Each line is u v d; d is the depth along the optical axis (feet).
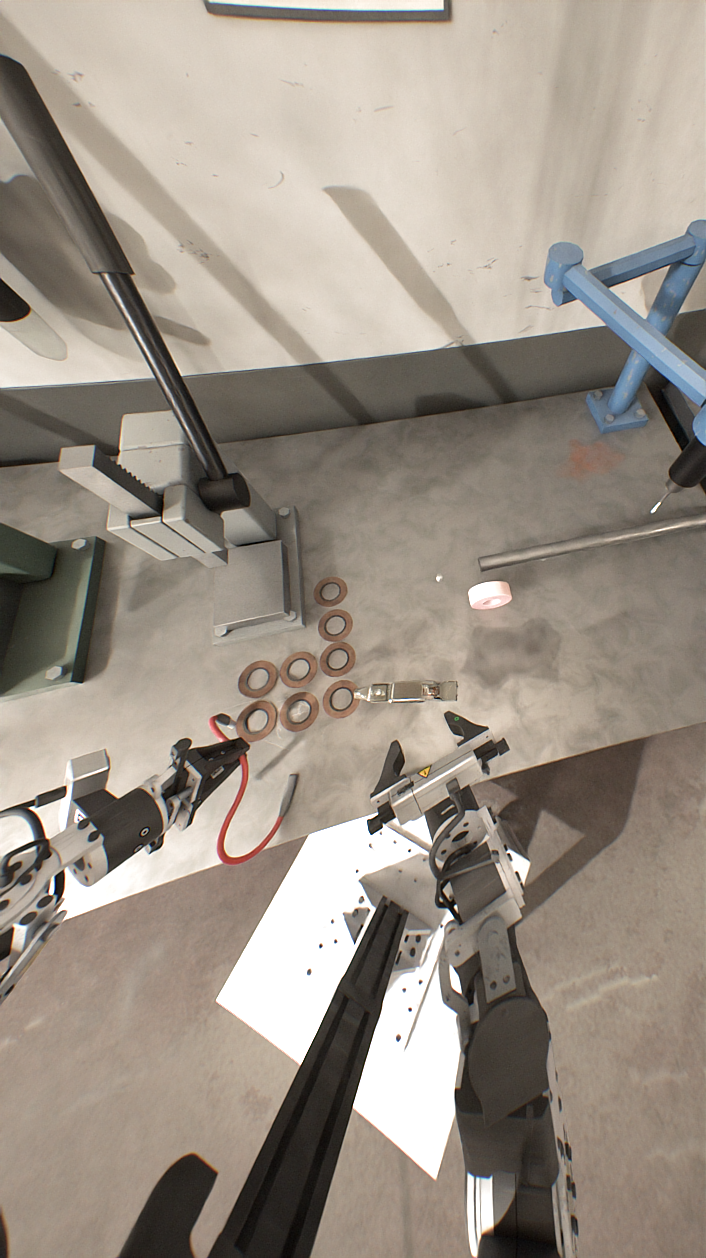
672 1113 3.588
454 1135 3.486
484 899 1.163
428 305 2.214
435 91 1.566
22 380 2.158
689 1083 3.652
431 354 2.480
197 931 3.886
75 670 2.024
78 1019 3.690
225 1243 1.000
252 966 2.625
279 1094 3.538
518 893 1.184
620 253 2.228
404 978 2.594
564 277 1.669
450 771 1.324
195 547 1.623
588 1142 3.507
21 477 2.504
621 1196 3.430
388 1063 2.490
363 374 2.497
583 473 2.694
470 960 1.255
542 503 2.583
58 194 1.173
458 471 2.661
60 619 2.107
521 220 1.973
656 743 4.642
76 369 2.151
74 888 1.746
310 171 1.667
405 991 2.573
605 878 4.127
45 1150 3.459
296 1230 1.111
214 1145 3.451
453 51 1.503
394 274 2.043
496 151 1.742
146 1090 3.548
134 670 2.079
